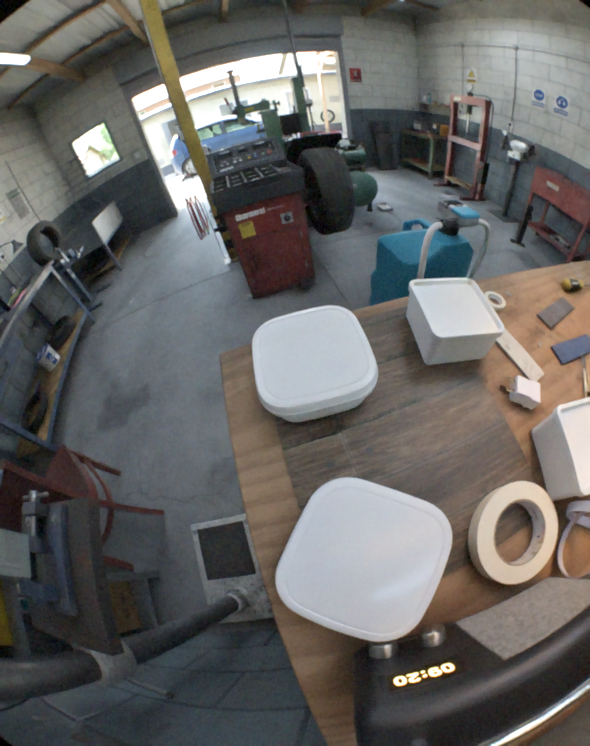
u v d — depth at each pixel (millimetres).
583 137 748
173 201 3267
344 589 177
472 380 336
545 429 243
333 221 1411
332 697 148
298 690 310
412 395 339
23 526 284
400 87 2269
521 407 301
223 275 2126
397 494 218
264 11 965
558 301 385
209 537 1009
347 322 332
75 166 2019
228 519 1054
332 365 299
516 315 388
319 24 1198
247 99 5534
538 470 250
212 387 1508
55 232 1709
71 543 272
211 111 5562
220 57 1511
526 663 58
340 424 334
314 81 5318
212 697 279
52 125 1260
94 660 173
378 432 320
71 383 1775
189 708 218
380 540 196
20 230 1427
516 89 1005
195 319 1866
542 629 80
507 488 230
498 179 2233
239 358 418
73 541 275
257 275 1683
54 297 2092
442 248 925
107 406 1563
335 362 300
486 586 195
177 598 890
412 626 149
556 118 874
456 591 202
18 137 859
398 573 177
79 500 315
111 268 2881
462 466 278
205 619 553
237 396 380
